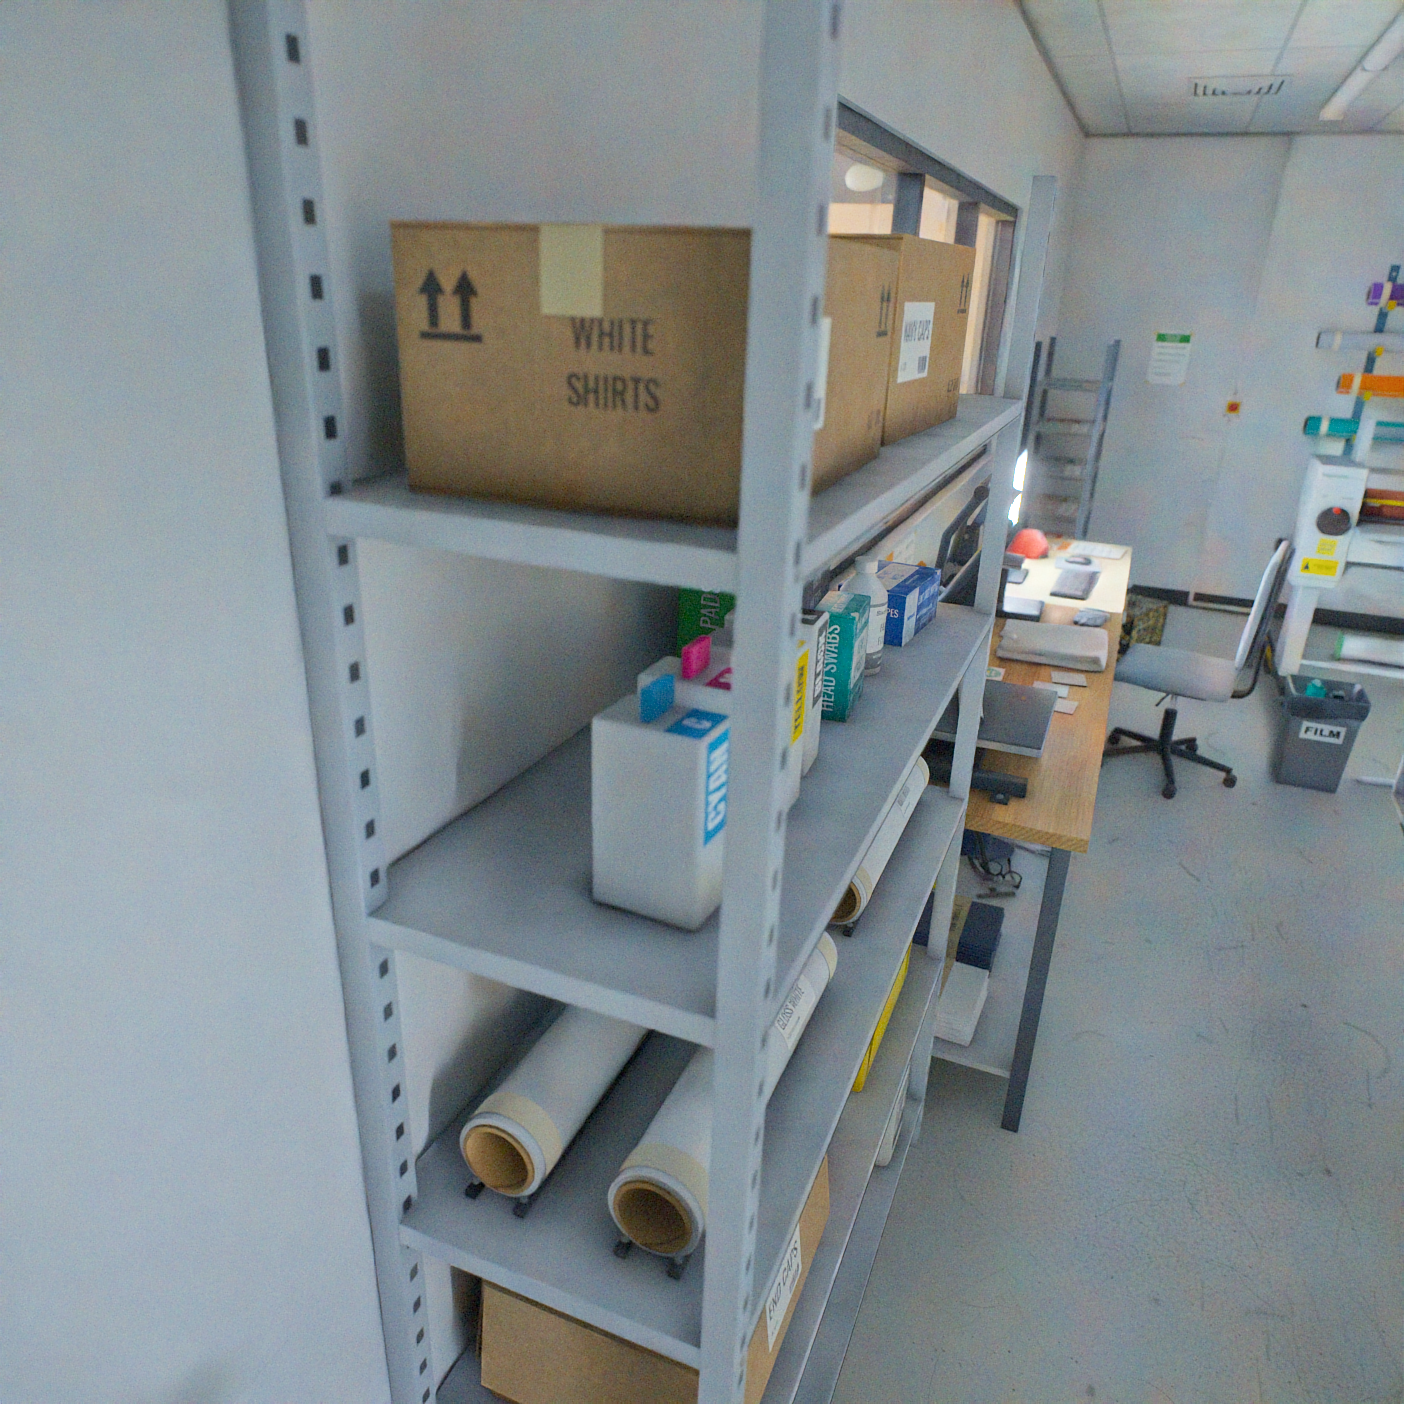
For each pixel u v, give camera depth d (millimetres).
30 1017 692
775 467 654
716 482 742
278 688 850
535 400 769
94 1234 773
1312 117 5220
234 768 821
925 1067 2299
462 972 1198
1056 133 4822
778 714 713
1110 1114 2509
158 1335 852
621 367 737
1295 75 4280
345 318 847
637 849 933
